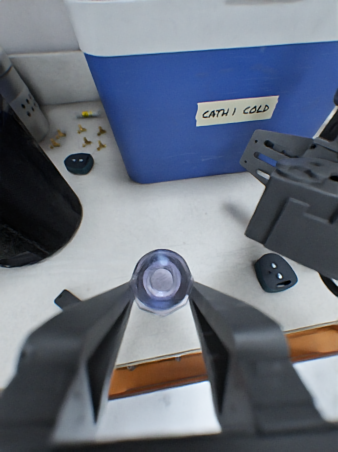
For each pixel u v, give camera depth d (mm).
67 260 264
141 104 218
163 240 279
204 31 171
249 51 191
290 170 110
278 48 193
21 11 359
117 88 201
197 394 284
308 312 228
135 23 160
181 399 281
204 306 96
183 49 180
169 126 247
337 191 98
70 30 390
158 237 282
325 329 819
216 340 100
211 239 280
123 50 173
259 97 233
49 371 57
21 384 54
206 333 103
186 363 749
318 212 98
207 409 275
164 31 167
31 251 235
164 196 323
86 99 484
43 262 263
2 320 225
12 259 253
